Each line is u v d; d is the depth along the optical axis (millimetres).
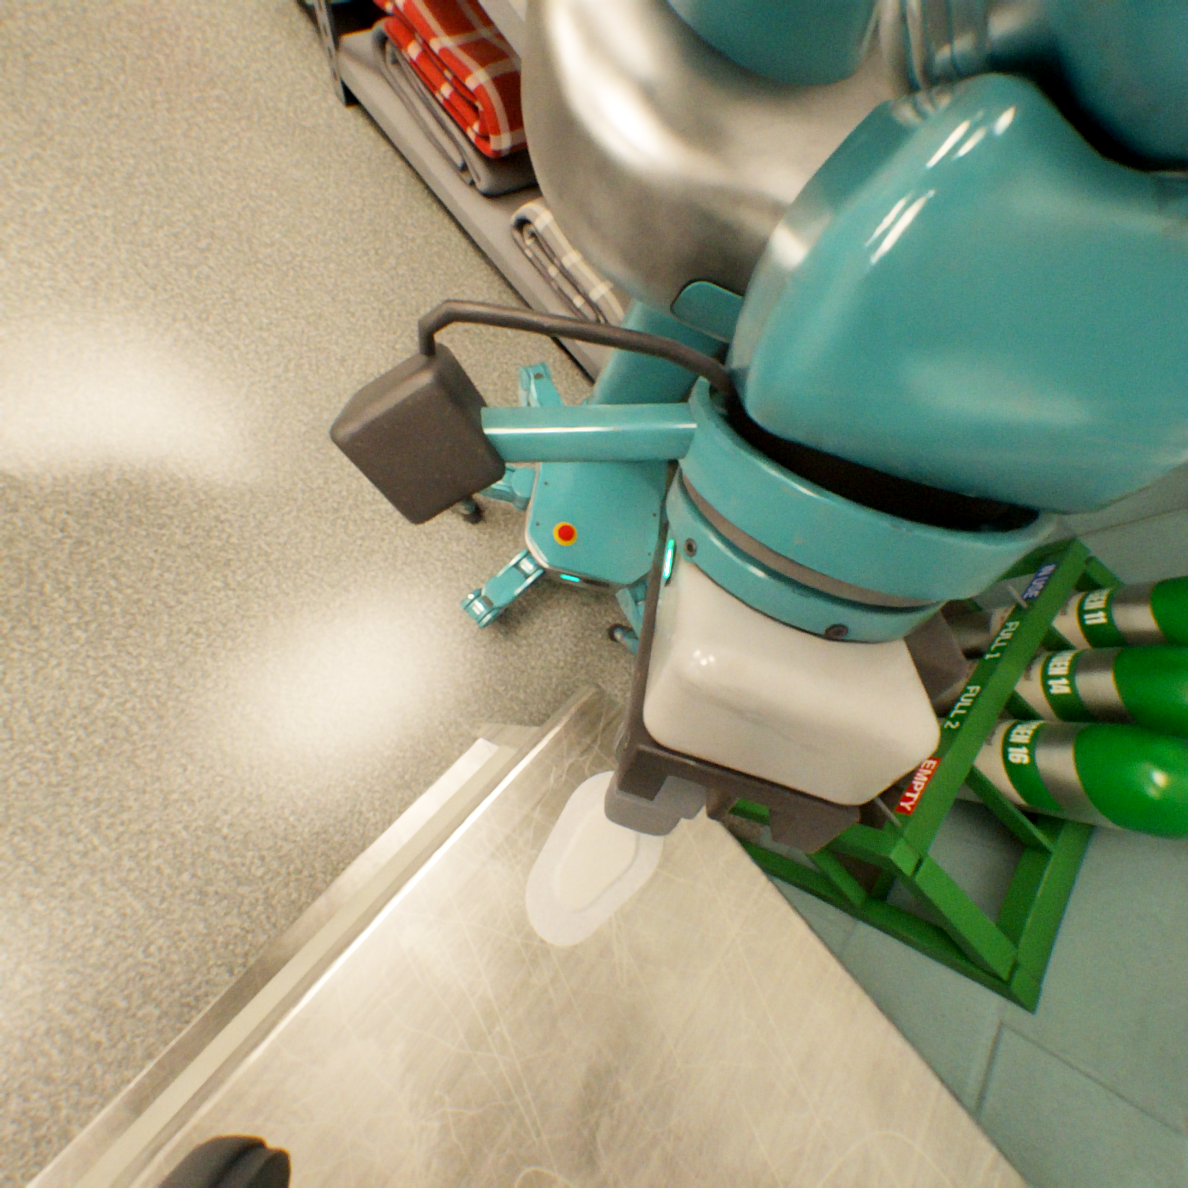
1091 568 823
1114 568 1042
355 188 1347
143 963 869
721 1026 251
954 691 827
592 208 292
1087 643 766
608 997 240
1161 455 70
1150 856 638
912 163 58
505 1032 225
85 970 853
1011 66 59
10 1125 809
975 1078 593
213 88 1298
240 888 919
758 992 260
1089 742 600
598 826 254
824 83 288
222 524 1052
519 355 1369
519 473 1005
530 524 966
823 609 92
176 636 983
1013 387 66
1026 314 62
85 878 875
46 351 1051
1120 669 654
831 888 841
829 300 65
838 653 95
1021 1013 605
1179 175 67
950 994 658
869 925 789
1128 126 53
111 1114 671
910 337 65
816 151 281
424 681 1084
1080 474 72
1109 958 594
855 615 92
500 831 243
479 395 106
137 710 940
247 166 1273
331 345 1219
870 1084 266
